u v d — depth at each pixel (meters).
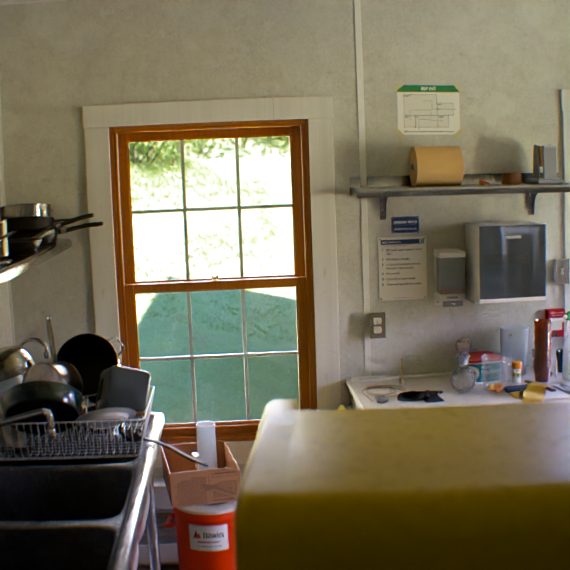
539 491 1.276
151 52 3.607
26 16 3.543
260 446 1.560
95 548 2.181
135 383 2.767
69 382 2.798
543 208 3.826
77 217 3.586
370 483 1.340
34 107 3.596
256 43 3.637
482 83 3.733
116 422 2.671
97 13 3.566
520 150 3.784
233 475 3.373
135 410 2.749
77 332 3.734
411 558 1.259
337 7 3.643
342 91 3.691
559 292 3.881
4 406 2.606
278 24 3.633
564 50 3.741
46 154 3.626
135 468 2.616
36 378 2.790
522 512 1.255
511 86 3.744
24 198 3.642
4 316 3.607
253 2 3.613
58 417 2.670
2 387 3.378
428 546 1.256
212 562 3.314
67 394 2.619
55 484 2.618
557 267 3.819
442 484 1.319
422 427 1.637
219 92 3.651
